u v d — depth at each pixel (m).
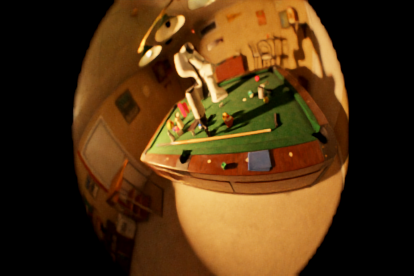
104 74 0.599
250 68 2.632
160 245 0.865
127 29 0.486
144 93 2.178
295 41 1.029
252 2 1.291
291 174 0.294
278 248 0.414
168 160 0.746
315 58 0.591
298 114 0.432
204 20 2.000
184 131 1.011
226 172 0.445
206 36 2.348
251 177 0.387
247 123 0.635
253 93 0.773
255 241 0.594
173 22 0.570
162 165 0.745
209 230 0.875
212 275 0.488
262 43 1.986
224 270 0.501
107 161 1.101
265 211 0.737
